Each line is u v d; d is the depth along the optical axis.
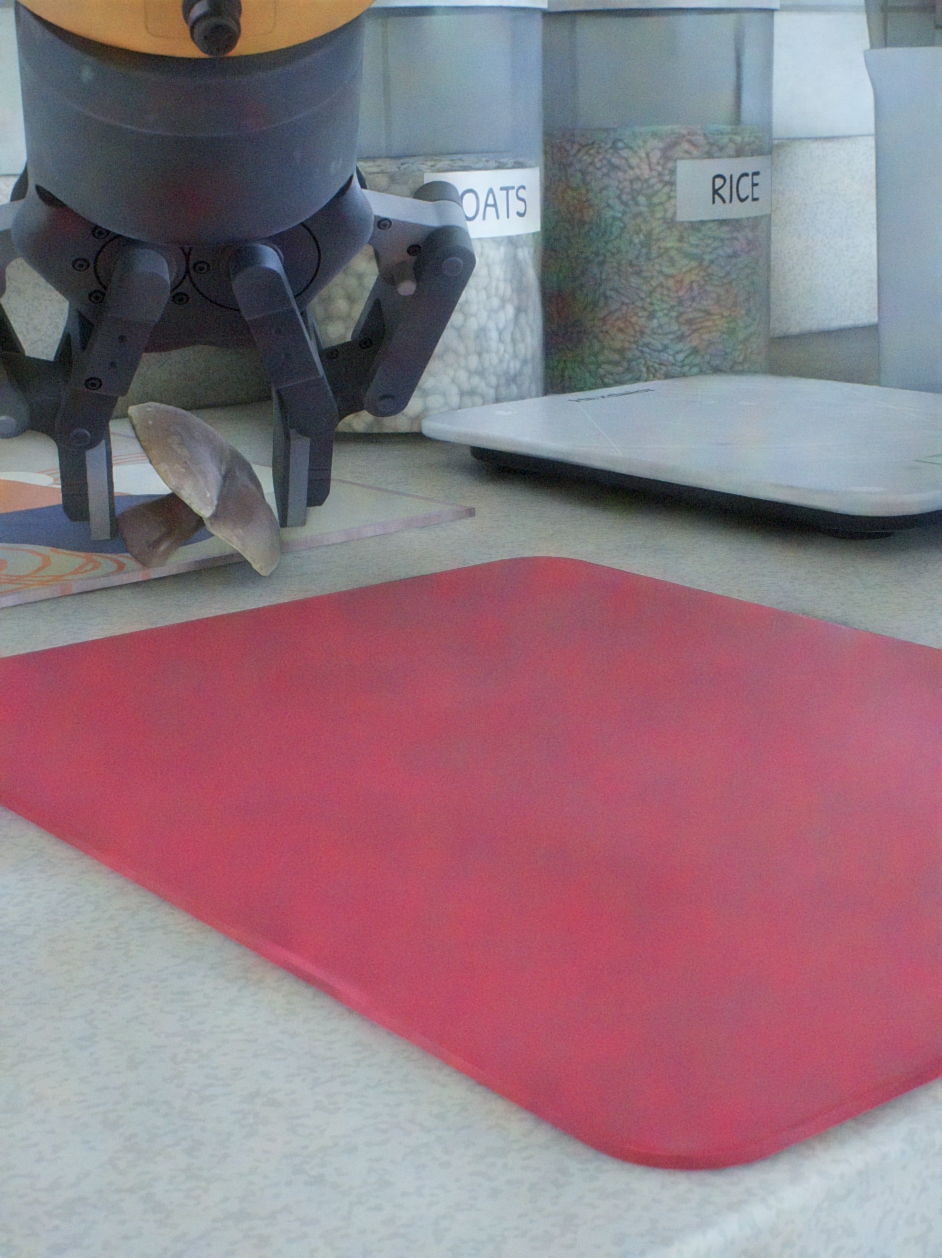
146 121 0.421
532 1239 0.239
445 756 0.405
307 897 0.336
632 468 0.635
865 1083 0.270
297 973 0.311
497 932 0.320
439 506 0.644
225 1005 0.302
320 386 0.523
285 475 0.548
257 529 0.551
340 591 0.541
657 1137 0.257
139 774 0.399
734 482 0.602
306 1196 0.249
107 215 0.444
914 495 0.569
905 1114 0.266
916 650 0.473
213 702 0.445
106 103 0.421
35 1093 0.277
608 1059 0.278
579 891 0.336
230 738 0.420
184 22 0.395
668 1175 0.252
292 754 0.409
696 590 0.533
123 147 0.428
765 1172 0.252
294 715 0.434
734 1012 0.291
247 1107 0.271
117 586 0.561
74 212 0.467
